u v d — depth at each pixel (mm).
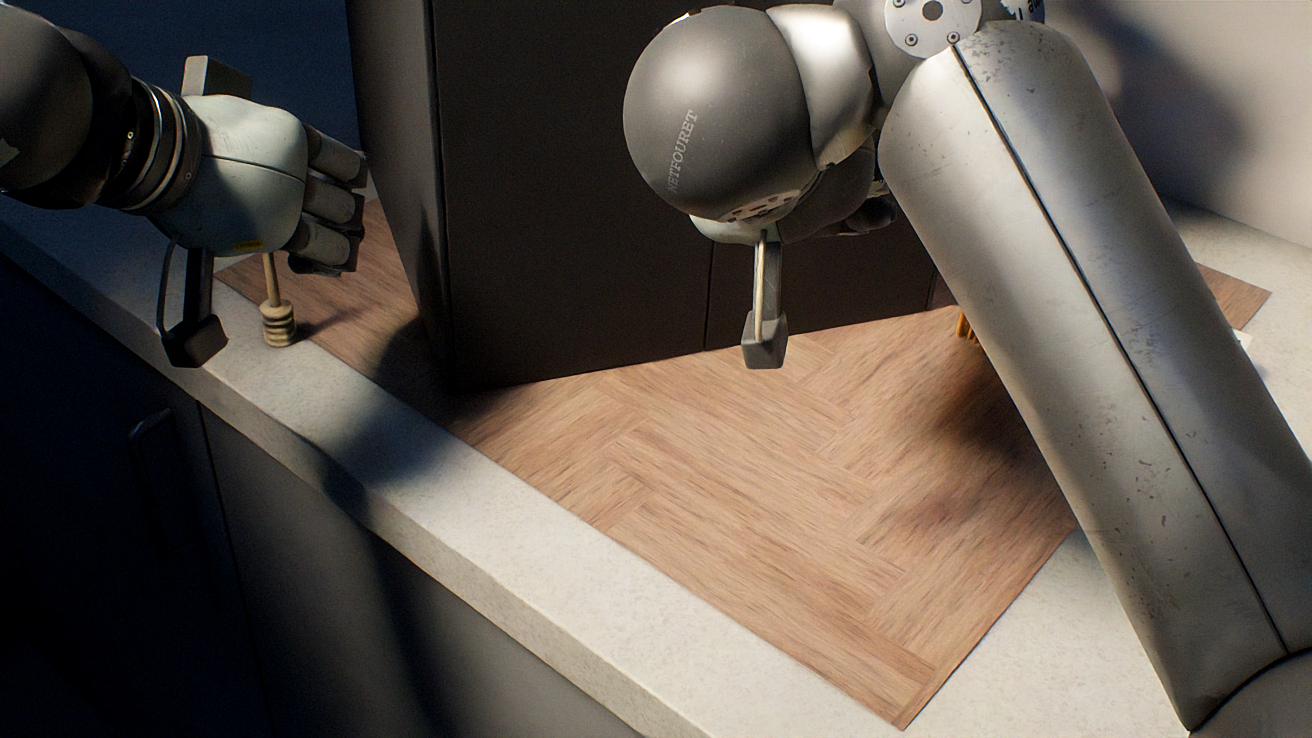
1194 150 962
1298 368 818
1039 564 667
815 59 426
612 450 725
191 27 1165
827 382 783
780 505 695
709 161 433
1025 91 401
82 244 872
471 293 715
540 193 691
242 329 803
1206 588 382
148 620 1184
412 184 748
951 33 409
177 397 878
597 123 677
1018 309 404
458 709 801
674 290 764
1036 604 647
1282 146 918
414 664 815
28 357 1063
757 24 437
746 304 790
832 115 430
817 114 432
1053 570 666
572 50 646
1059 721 590
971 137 404
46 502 1235
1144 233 396
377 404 750
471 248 697
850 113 430
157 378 887
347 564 813
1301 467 385
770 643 618
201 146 578
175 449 928
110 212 907
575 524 678
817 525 683
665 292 763
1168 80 951
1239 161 944
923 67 410
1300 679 375
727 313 790
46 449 1152
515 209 692
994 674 610
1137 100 974
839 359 802
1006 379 422
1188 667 391
